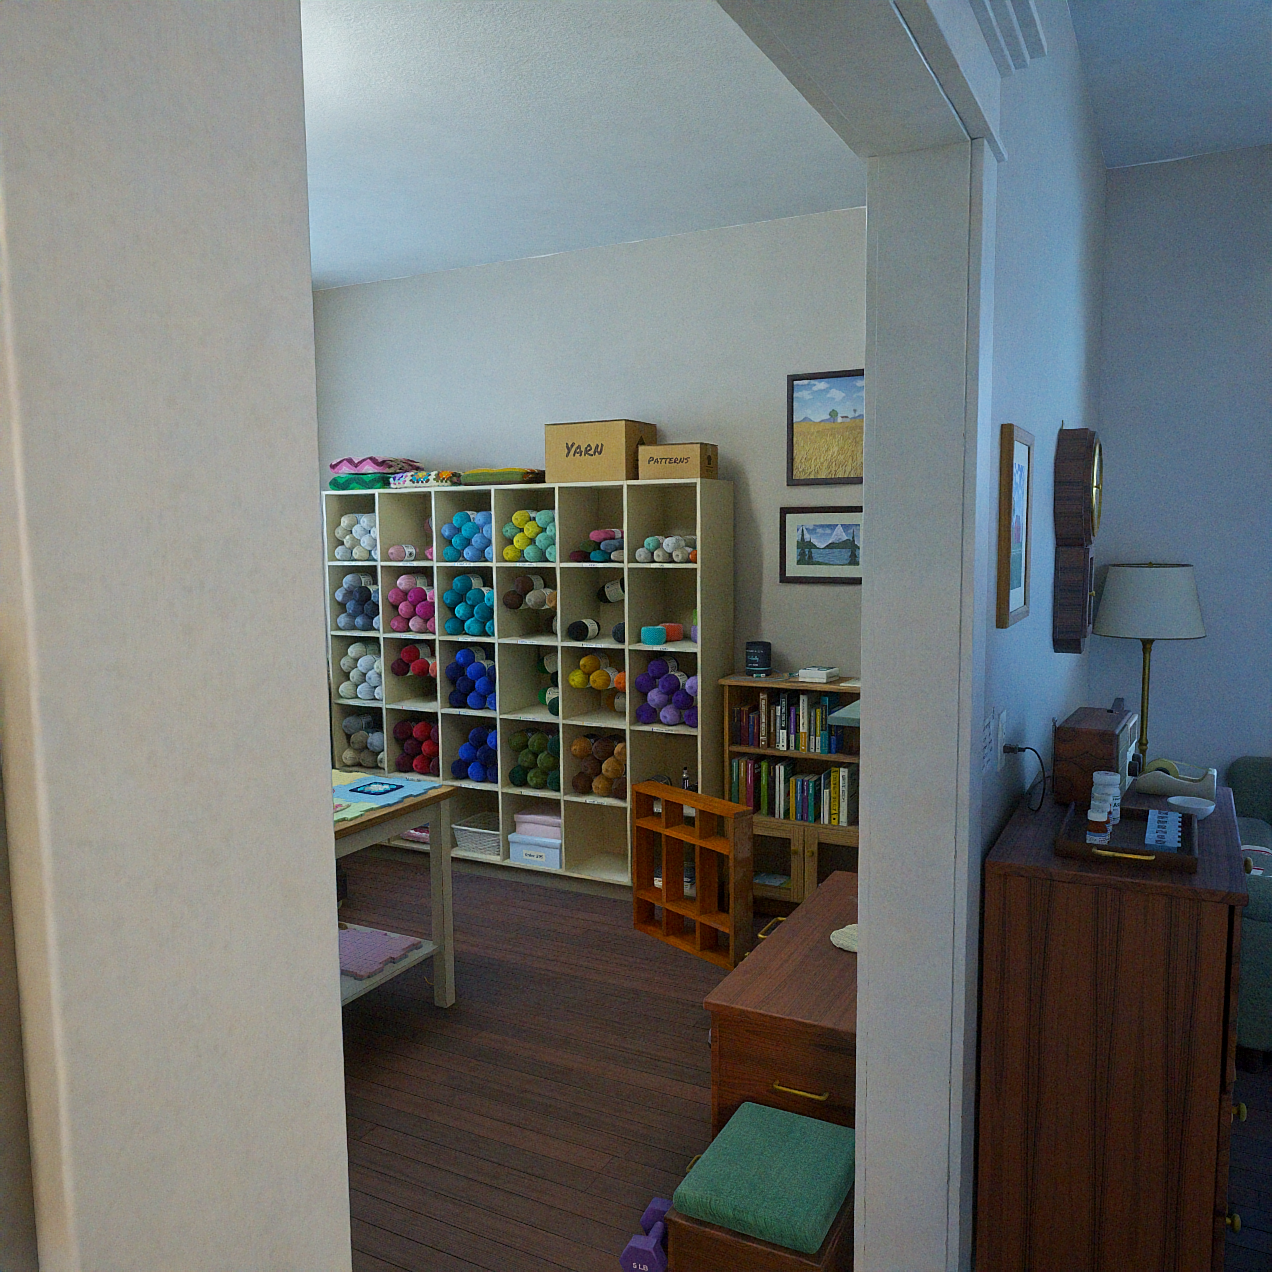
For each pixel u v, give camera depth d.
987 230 1.638
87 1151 0.328
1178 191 3.711
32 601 0.306
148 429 0.337
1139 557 3.881
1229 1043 1.693
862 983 1.808
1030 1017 1.824
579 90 3.083
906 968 1.764
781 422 4.465
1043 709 2.727
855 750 4.334
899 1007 1.776
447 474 4.851
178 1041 0.356
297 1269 0.410
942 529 1.667
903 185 1.644
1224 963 1.676
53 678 0.312
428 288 5.243
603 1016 3.537
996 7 1.487
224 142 0.359
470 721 5.194
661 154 3.617
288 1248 0.405
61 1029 0.319
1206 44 2.830
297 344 0.391
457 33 2.722
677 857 4.167
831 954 2.788
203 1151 0.367
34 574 0.305
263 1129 0.391
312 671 0.404
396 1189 2.618
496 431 5.138
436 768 5.055
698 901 3.995
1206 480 3.757
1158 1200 1.756
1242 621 3.747
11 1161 0.327
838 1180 2.145
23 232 0.299
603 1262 2.350
